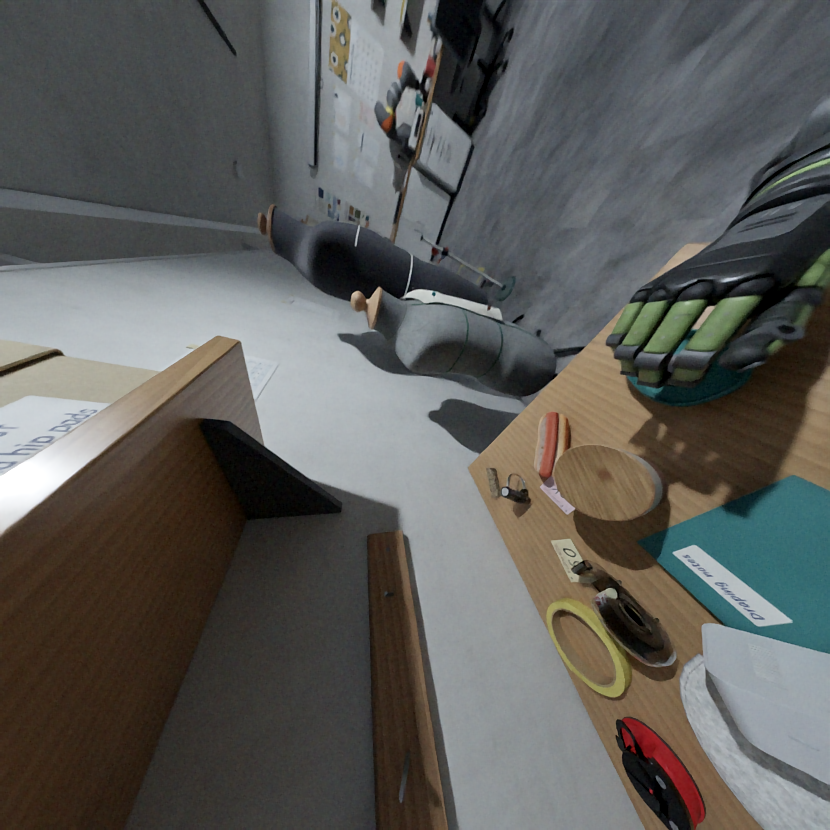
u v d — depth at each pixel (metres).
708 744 0.190
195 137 1.414
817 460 0.167
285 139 2.467
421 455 0.567
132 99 1.020
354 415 0.586
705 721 0.192
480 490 0.525
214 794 0.163
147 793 0.155
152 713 0.156
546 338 1.284
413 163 2.531
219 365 0.184
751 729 0.138
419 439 0.619
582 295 1.116
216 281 0.923
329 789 0.181
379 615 0.268
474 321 0.473
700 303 0.136
